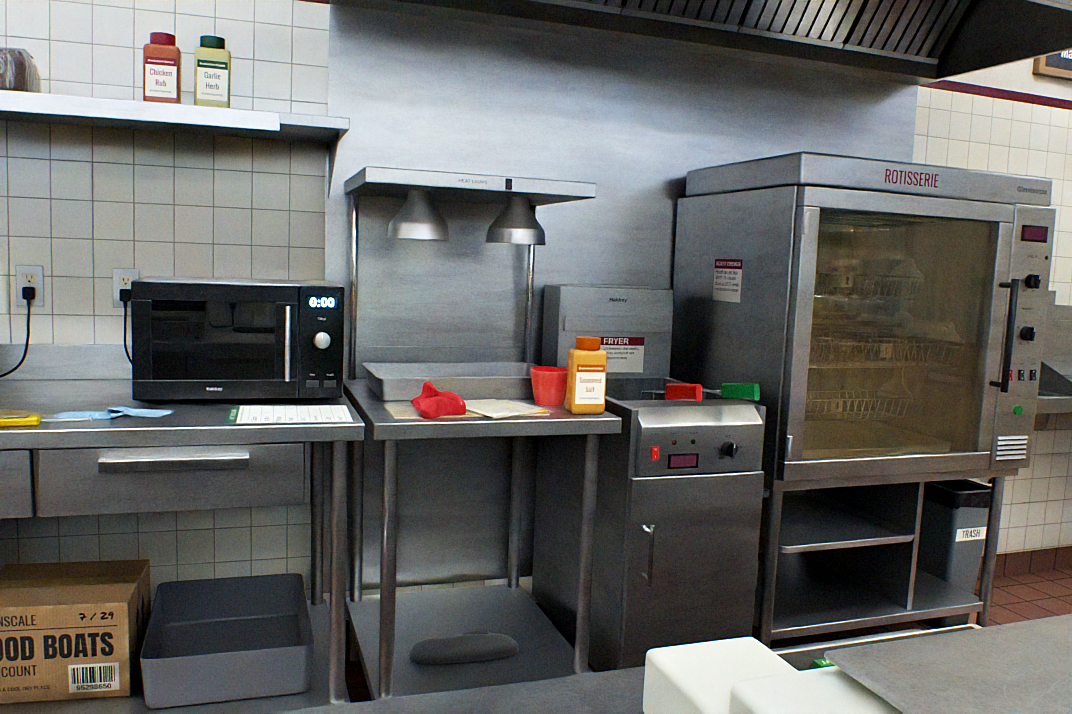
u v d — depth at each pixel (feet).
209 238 8.159
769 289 7.950
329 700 6.763
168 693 6.490
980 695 1.744
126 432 5.824
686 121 9.627
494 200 8.451
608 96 9.287
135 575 7.110
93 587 6.809
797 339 7.621
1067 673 1.852
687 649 2.295
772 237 7.904
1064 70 11.296
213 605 8.073
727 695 2.051
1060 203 11.666
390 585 6.752
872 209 7.720
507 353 9.135
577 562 8.257
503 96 8.908
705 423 7.290
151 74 7.129
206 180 8.087
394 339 8.846
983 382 8.432
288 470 6.256
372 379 7.836
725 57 9.690
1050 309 11.332
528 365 8.737
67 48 7.563
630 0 8.707
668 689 2.163
